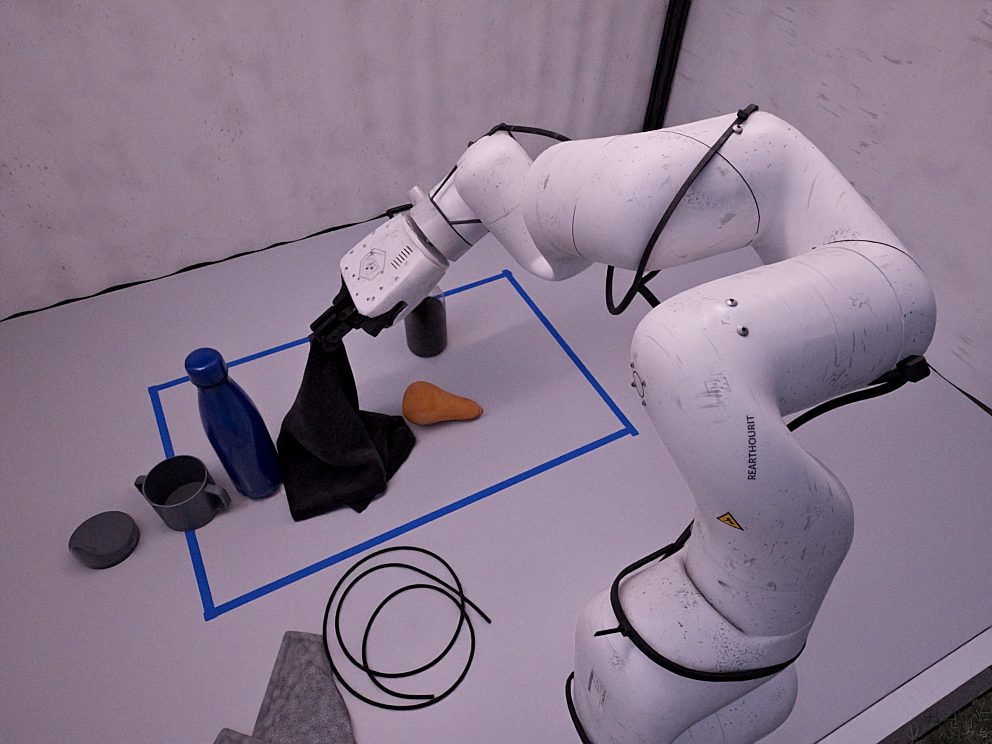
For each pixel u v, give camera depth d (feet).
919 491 3.128
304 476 3.064
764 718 1.592
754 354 1.062
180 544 2.889
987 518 3.044
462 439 3.270
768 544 1.130
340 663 2.581
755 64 4.009
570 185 1.411
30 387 3.434
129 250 3.801
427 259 2.321
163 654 2.594
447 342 3.693
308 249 4.190
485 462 3.186
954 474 3.193
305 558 2.856
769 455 1.027
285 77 3.541
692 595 1.347
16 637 2.630
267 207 4.022
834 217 1.256
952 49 3.038
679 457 1.126
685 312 1.102
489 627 2.679
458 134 4.284
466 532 2.947
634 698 1.286
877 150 3.520
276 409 3.370
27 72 3.026
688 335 1.071
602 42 4.279
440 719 2.460
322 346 2.542
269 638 2.638
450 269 4.092
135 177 3.541
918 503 3.087
